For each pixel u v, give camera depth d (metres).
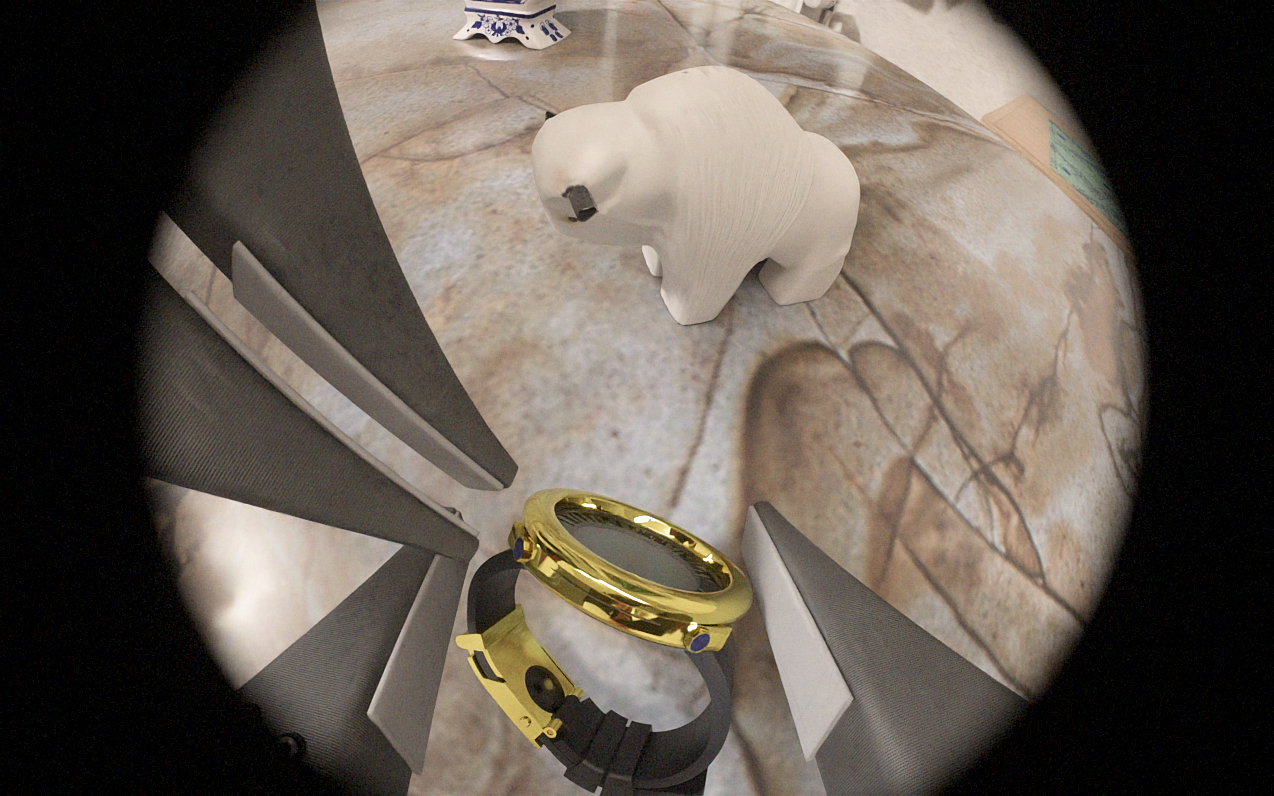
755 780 0.107
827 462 0.165
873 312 0.206
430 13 0.374
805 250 0.171
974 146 0.345
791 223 0.151
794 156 0.135
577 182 0.116
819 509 0.155
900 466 0.167
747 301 0.199
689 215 0.133
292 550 0.125
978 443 0.176
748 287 0.203
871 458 0.167
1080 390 0.204
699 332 0.187
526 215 0.212
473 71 0.293
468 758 0.103
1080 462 0.178
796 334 0.193
